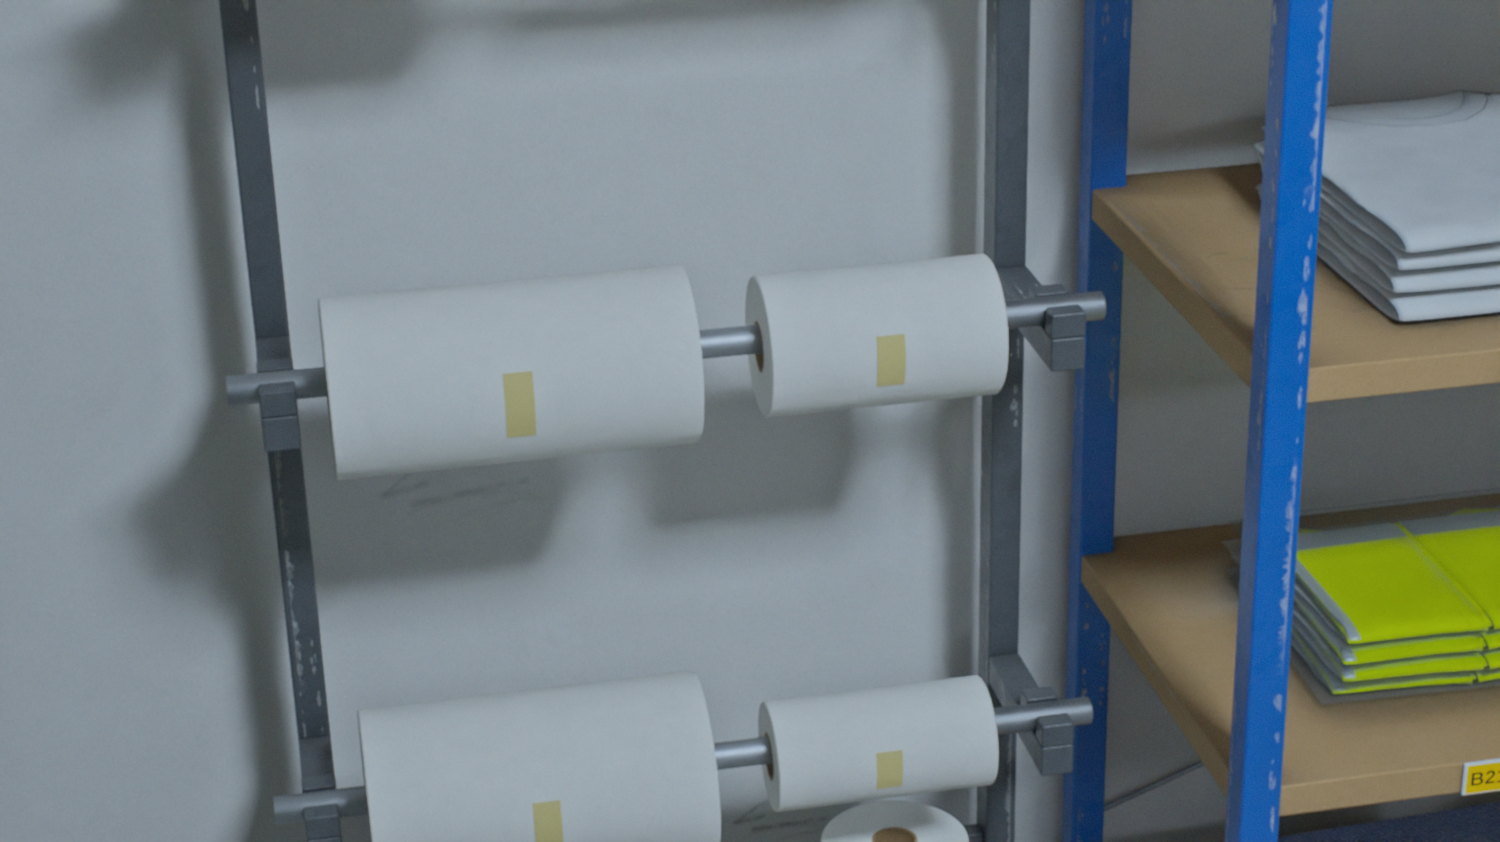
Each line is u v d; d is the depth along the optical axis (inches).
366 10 91.88
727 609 103.97
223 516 98.35
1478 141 90.71
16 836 101.96
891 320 86.84
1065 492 104.79
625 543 101.97
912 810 101.78
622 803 90.71
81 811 102.07
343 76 92.65
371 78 92.86
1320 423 105.76
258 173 88.56
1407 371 82.69
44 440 95.84
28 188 92.09
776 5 94.62
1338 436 106.16
